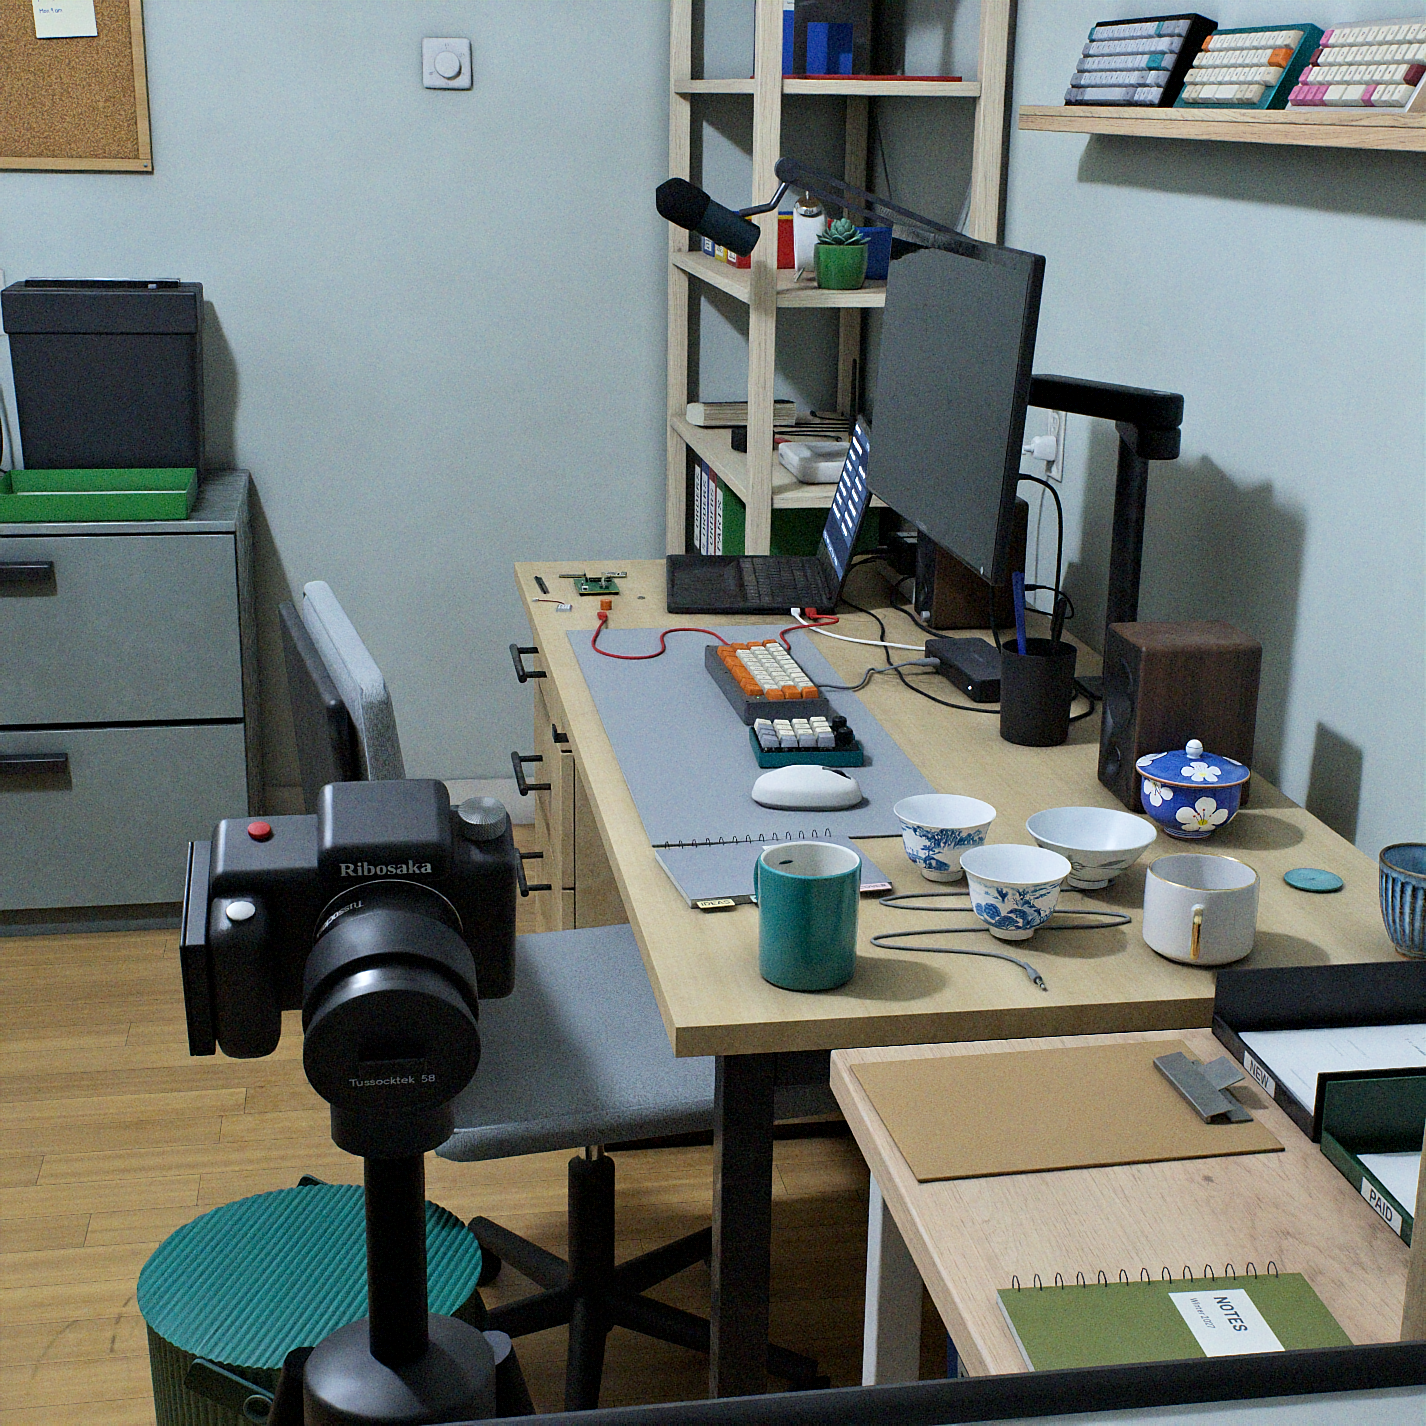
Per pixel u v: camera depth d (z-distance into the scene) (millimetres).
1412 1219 1282
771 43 2957
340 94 3722
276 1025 803
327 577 3961
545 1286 2387
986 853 1732
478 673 4063
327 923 788
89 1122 2936
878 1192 1498
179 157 3707
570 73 3776
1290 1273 1210
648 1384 2360
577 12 3749
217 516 3435
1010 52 3051
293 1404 929
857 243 3136
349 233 3791
